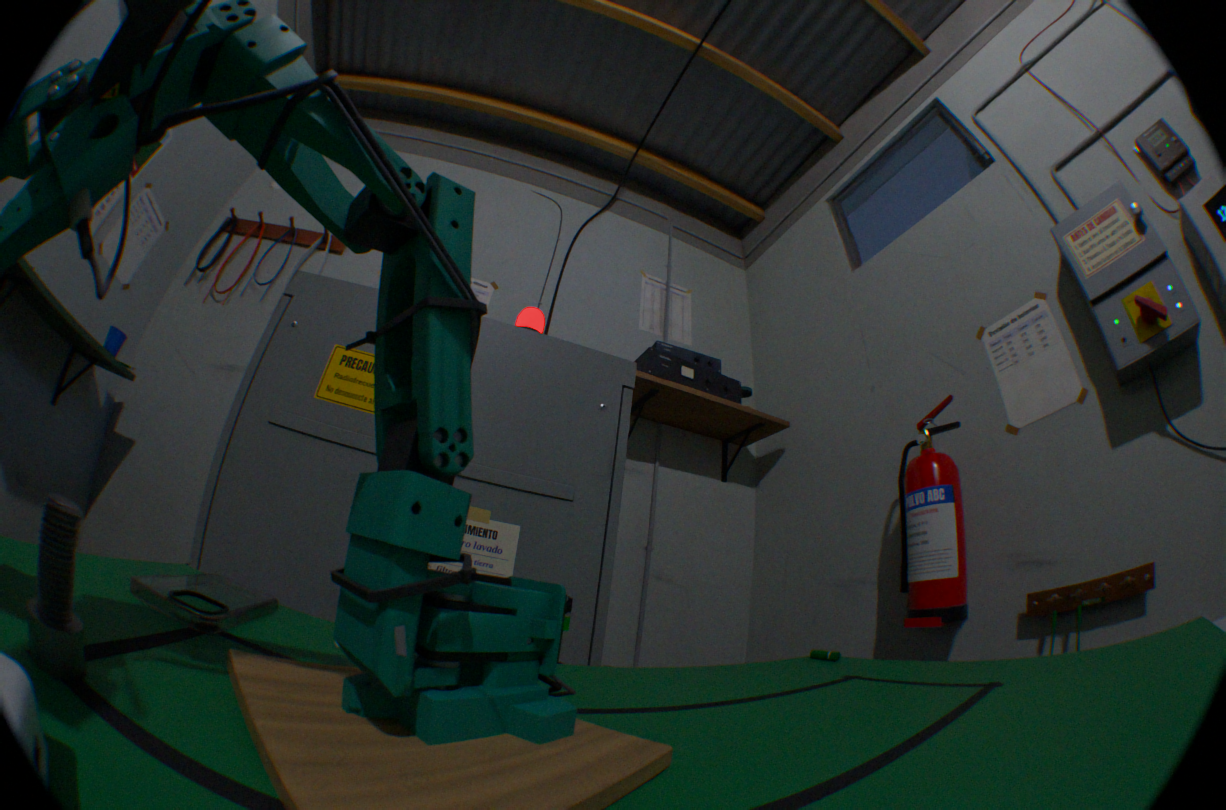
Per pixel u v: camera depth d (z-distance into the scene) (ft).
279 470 1.450
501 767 0.387
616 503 2.014
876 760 0.435
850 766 0.439
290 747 0.257
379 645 0.388
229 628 0.584
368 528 0.466
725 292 6.010
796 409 4.609
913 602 2.124
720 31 3.514
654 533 4.281
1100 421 1.288
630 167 5.900
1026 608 1.553
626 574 4.018
